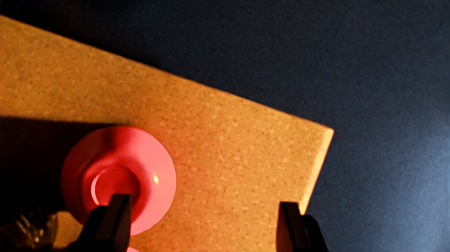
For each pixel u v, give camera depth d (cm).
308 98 128.5
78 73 33.5
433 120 133.3
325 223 133.0
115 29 120.7
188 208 35.5
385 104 131.1
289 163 36.0
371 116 131.1
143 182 28.7
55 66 33.3
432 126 133.5
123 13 120.5
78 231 34.7
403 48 129.9
